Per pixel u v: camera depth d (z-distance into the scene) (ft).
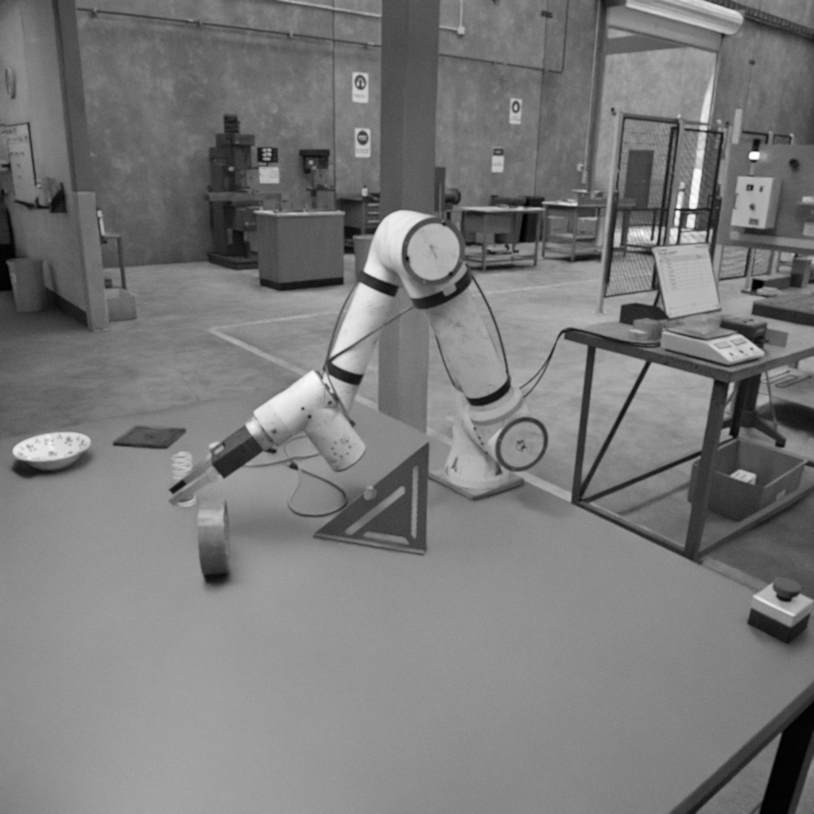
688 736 2.966
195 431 6.157
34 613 3.653
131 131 31.034
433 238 3.941
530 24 43.295
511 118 44.461
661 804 2.637
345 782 2.712
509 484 5.208
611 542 4.516
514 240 36.128
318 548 4.366
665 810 2.612
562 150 48.076
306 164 35.867
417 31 7.761
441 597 3.906
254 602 3.815
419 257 3.950
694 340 7.815
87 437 5.529
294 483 5.227
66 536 4.409
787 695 3.205
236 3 32.222
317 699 3.137
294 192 36.758
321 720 3.017
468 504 4.976
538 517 4.816
